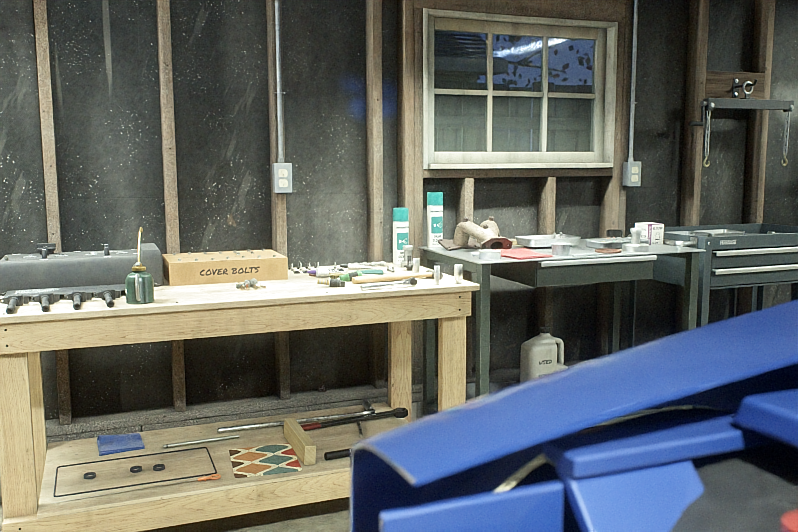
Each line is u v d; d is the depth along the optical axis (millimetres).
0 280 2423
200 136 2960
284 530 2580
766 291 4098
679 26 3693
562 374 844
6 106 2711
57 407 2893
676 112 3746
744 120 3906
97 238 2870
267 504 2458
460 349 2683
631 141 3542
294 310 2412
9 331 2127
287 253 3136
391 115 3228
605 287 3648
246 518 2667
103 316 2211
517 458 895
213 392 3100
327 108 3125
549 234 3469
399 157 3235
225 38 2949
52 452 2685
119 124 2851
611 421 3077
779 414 725
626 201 3705
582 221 3629
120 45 2819
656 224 3243
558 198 3565
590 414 709
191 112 2938
